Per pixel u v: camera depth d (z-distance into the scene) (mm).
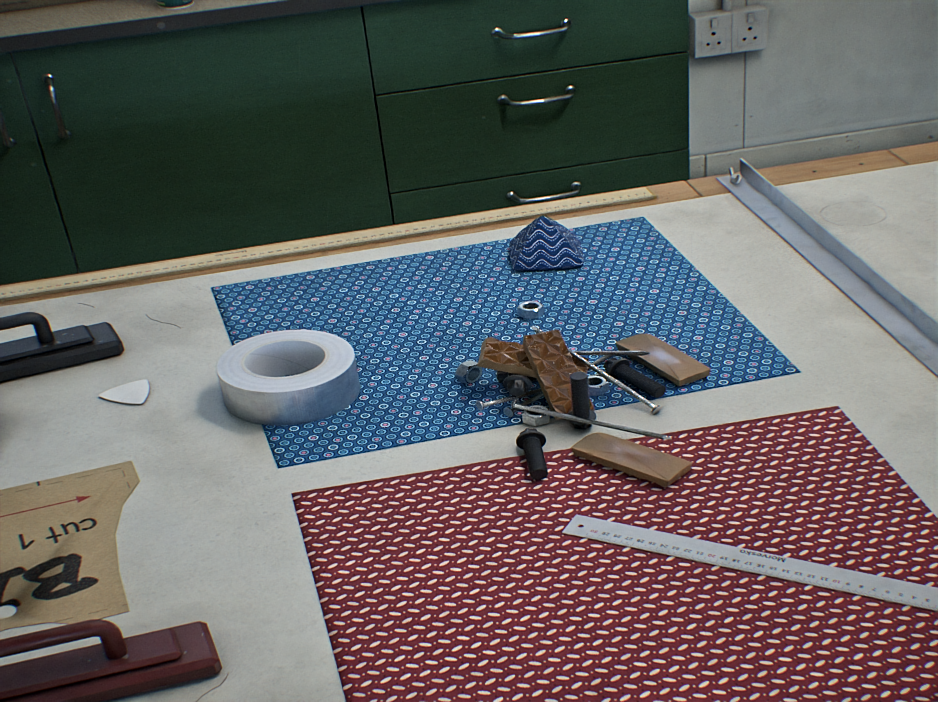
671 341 1635
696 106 3826
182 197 3005
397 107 2990
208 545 1380
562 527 1366
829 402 1513
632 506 1386
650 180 3221
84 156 2907
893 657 1193
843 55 3830
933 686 1162
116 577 1348
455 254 1849
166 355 1686
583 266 1798
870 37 3816
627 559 1320
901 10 3789
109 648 1207
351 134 3003
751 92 3836
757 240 1827
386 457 1483
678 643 1224
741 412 1508
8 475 1501
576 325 1679
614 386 1564
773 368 1573
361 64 2918
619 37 3004
